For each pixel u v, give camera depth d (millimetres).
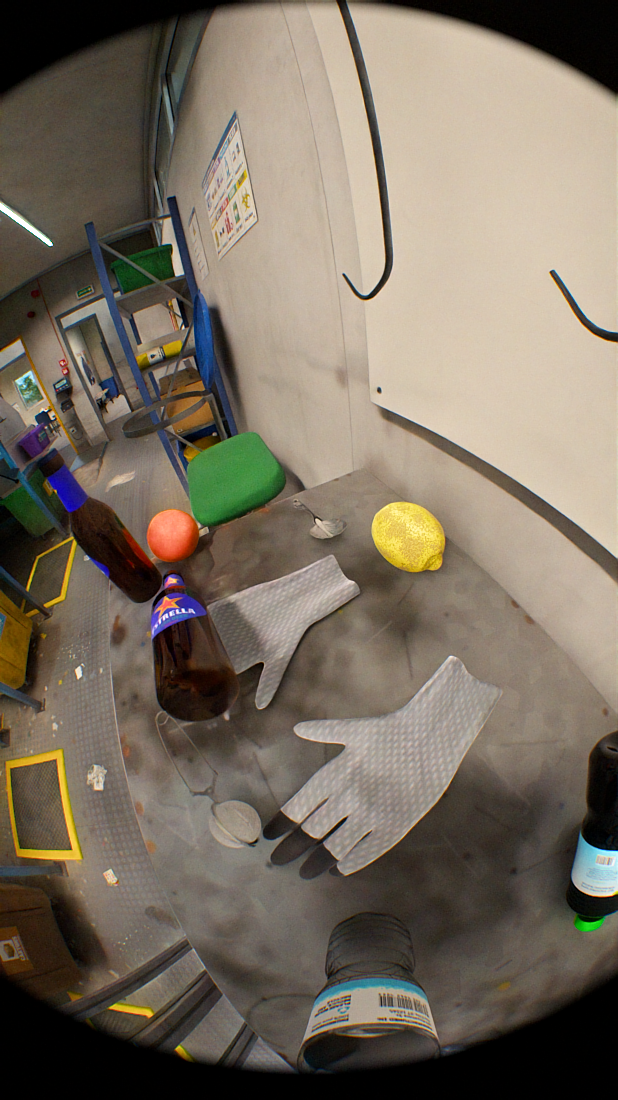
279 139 160
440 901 90
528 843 105
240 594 320
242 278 550
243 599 316
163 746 217
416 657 256
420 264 171
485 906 74
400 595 308
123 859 517
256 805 177
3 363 2675
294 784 189
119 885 421
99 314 3207
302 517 421
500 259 113
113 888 402
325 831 149
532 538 229
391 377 293
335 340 379
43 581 1676
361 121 80
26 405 5429
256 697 244
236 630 292
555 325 112
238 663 265
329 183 183
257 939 79
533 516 219
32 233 843
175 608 224
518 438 187
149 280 957
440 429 266
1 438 1745
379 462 437
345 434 498
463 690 219
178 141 321
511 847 108
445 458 302
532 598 250
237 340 838
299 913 100
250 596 317
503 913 62
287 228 301
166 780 192
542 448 170
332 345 393
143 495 2252
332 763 193
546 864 82
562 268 82
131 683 268
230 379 1218
